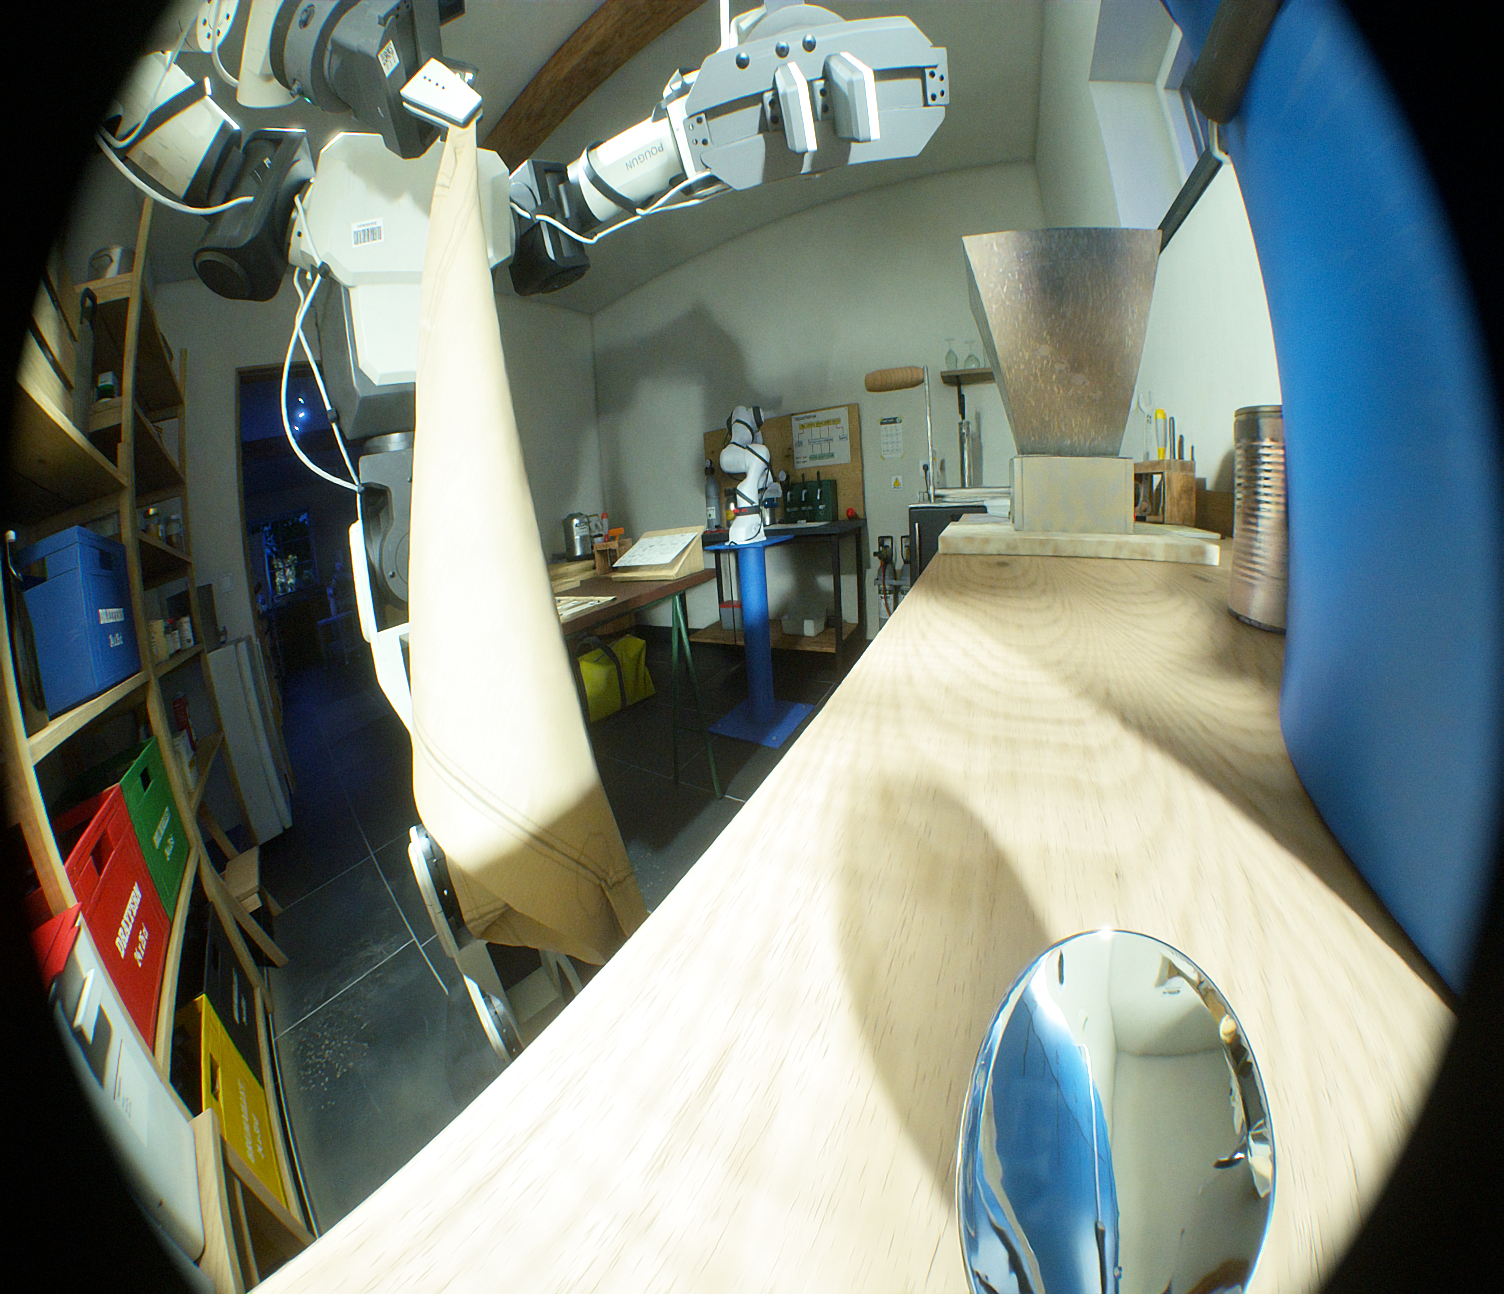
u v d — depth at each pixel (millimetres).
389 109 147
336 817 1584
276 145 180
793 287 2792
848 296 2622
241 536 1422
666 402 3531
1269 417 134
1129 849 74
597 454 4022
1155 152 711
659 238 2764
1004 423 2316
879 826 102
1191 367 624
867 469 2822
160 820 359
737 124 153
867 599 3003
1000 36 1063
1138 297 326
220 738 992
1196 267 511
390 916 1112
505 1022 559
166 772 444
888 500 2793
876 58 124
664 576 1471
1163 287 685
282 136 178
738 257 2939
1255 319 359
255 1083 357
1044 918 67
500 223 404
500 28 897
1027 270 381
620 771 2036
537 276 512
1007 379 457
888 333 2553
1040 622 228
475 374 200
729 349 3143
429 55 146
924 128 143
